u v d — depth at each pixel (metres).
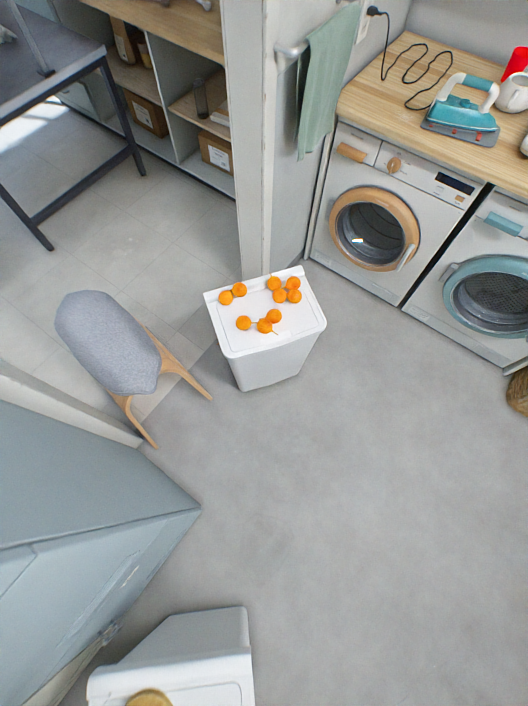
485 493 1.511
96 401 1.680
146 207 2.205
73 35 1.694
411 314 1.847
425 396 1.692
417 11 1.339
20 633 0.464
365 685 1.246
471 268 1.351
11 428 0.643
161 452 1.581
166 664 0.830
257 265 1.621
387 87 1.236
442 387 1.711
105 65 1.725
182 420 1.642
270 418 1.646
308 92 0.933
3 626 0.403
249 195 1.266
